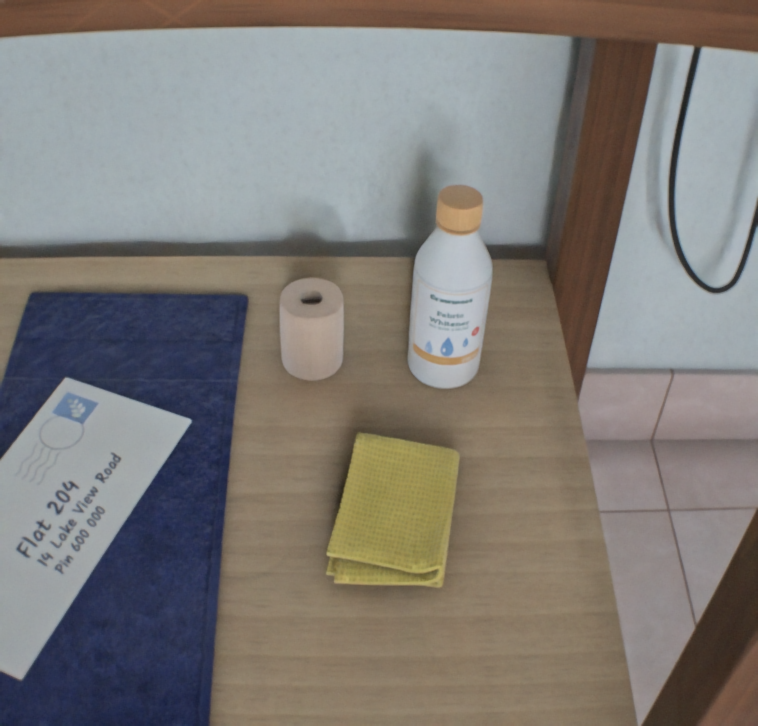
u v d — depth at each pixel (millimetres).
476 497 667
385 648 586
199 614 592
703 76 763
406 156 817
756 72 758
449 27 221
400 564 608
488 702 563
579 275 809
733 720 455
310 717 553
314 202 847
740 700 439
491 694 567
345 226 866
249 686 565
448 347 702
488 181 836
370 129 797
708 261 900
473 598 613
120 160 809
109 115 778
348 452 690
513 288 815
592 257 796
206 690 557
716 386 1003
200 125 789
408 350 740
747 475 1029
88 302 780
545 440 704
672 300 933
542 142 809
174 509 645
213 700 557
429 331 698
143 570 612
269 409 715
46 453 670
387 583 606
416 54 750
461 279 663
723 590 437
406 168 825
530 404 727
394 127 797
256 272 818
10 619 578
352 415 714
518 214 860
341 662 579
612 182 745
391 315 787
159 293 797
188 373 730
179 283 806
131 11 215
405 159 819
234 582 614
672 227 807
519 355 761
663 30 221
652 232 875
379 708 559
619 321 951
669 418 1035
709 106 783
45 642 570
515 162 822
